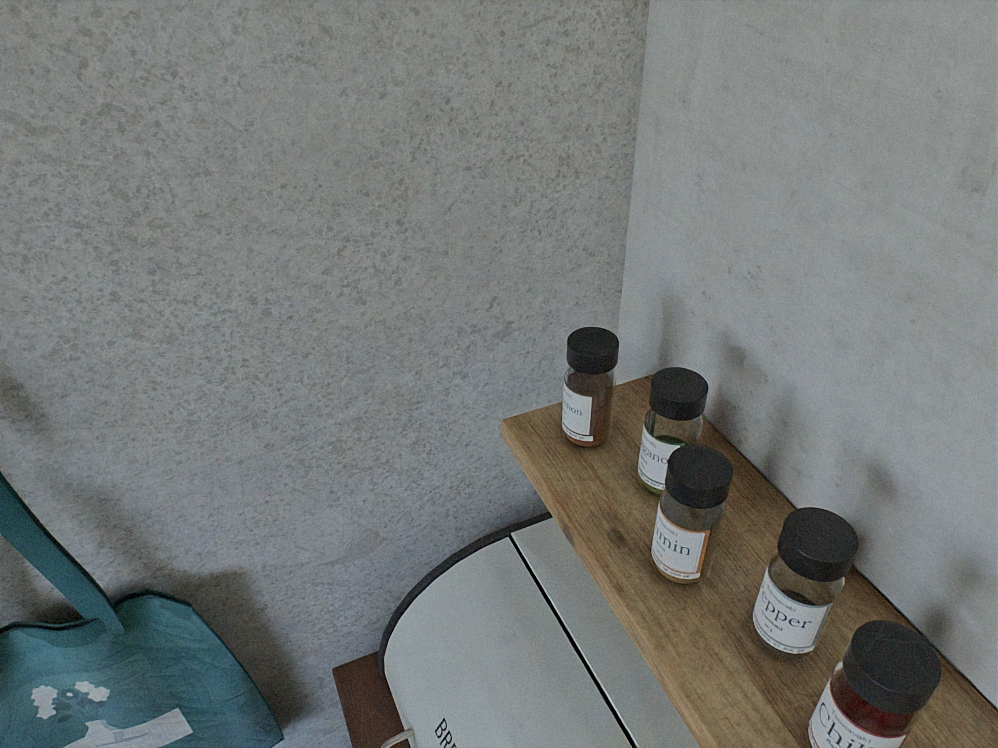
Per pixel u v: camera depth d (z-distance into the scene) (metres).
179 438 0.640
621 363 0.793
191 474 0.666
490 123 0.592
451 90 0.564
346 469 0.737
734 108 0.529
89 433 0.603
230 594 0.769
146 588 0.719
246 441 0.670
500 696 0.675
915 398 0.448
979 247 0.385
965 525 0.438
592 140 0.638
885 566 0.507
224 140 0.519
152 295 0.560
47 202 0.496
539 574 0.751
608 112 0.629
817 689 0.461
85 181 0.498
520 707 0.661
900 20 0.394
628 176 0.675
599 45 0.592
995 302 0.385
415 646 0.764
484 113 0.585
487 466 0.817
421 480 0.788
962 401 0.418
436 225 0.624
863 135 0.434
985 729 0.440
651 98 0.619
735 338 0.597
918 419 0.450
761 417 0.592
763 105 0.502
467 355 0.717
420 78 0.549
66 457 0.607
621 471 0.613
